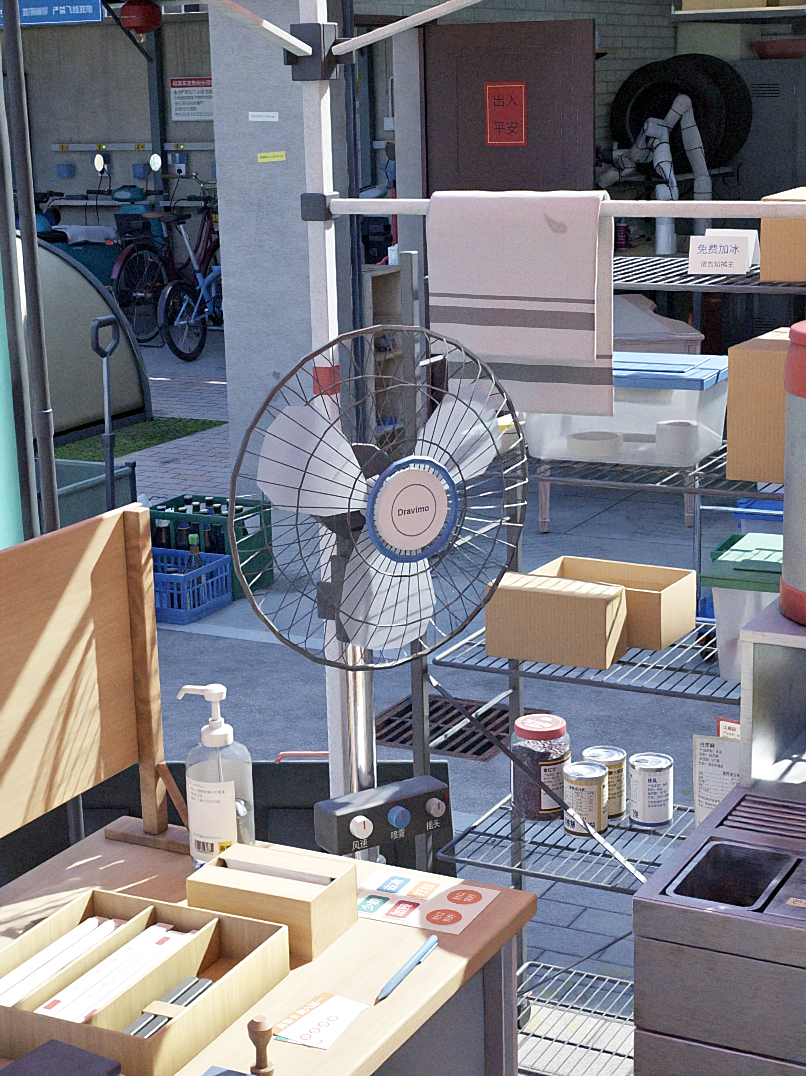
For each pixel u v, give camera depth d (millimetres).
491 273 2641
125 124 14421
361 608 2353
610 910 4076
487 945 1933
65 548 2023
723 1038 2060
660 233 9033
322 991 1835
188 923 1910
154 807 2183
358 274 7914
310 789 3817
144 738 2167
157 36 14054
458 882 2074
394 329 2288
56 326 9498
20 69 2760
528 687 5569
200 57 13982
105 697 2111
